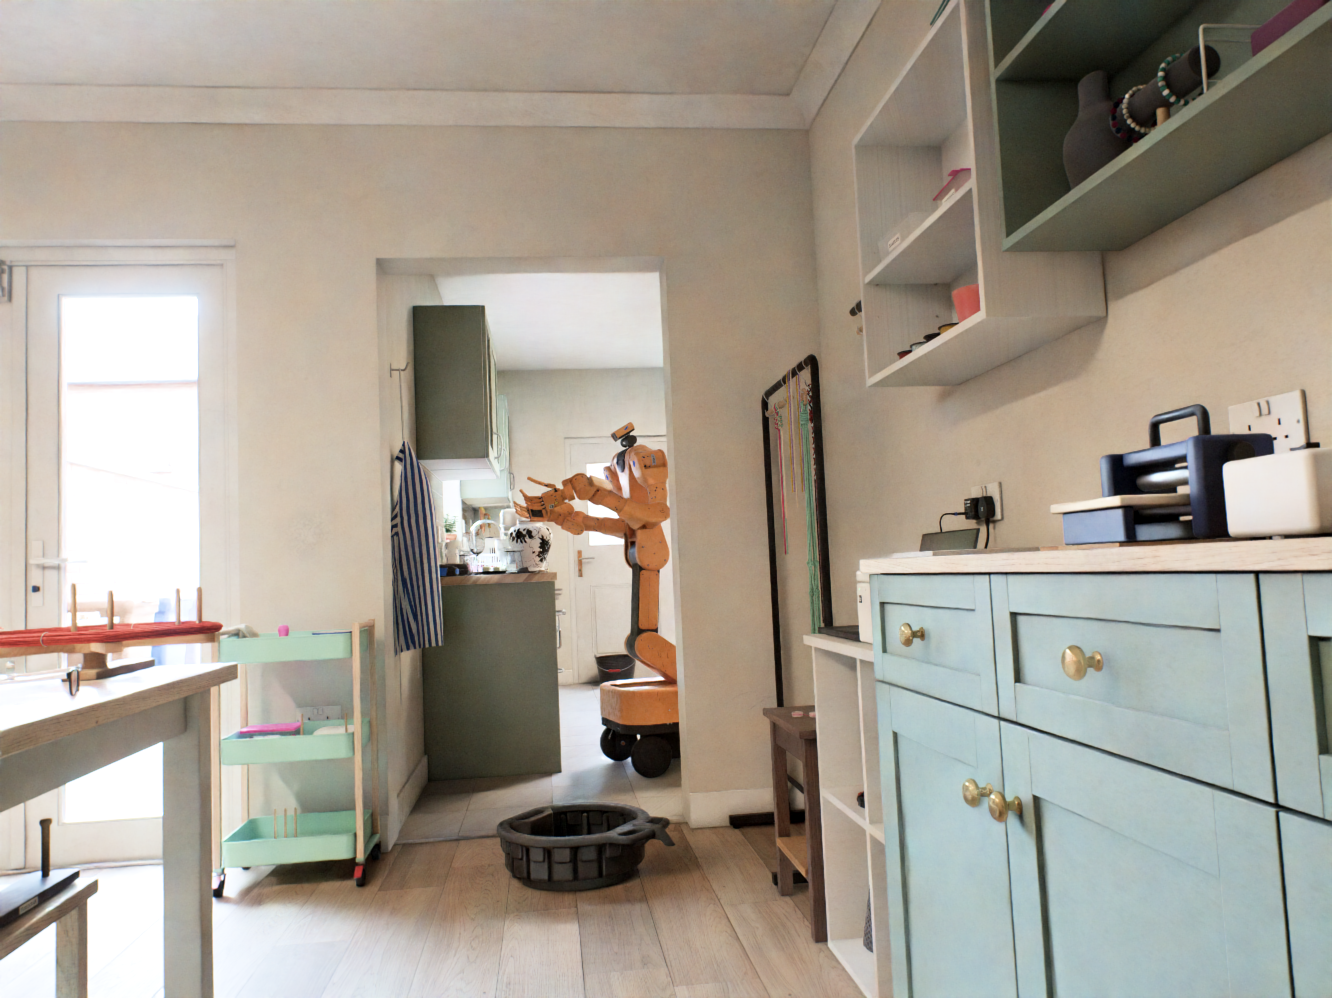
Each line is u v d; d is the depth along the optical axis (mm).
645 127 3690
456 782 4481
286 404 3459
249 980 2323
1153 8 1544
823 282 3642
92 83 3373
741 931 2495
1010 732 1167
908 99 2261
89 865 3330
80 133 3447
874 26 3011
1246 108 1217
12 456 3417
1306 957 716
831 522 3648
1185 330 1613
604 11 3078
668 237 3669
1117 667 956
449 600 4599
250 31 3101
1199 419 1212
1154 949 913
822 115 3581
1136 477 1339
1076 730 1020
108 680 1749
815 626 3016
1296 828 721
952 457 2549
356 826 3019
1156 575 877
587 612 8344
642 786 4225
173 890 1895
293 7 2983
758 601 3603
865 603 2053
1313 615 698
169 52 3201
